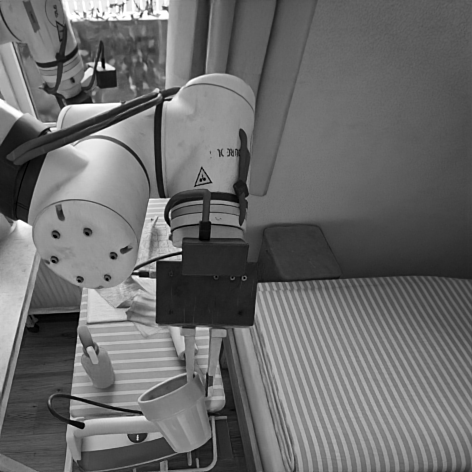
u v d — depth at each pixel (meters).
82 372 0.746
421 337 1.108
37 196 0.264
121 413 0.692
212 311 0.393
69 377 1.734
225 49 0.838
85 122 0.252
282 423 0.985
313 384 1.012
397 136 1.220
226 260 0.294
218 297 0.388
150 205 1.099
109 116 0.264
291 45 0.857
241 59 0.894
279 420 1.009
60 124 0.337
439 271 1.917
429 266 1.873
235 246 0.287
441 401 0.980
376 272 1.888
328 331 1.125
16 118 0.247
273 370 1.039
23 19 0.571
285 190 1.386
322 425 0.938
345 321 1.148
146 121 0.327
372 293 1.212
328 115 1.141
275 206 1.453
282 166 1.293
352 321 1.147
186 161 0.338
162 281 0.386
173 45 0.888
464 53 1.011
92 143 0.294
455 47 0.997
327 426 0.936
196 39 0.897
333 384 1.014
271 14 0.820
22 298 0.928
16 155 0.237
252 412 1.221
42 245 0.277
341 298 1.202
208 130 0.322
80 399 0.575
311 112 1.129
